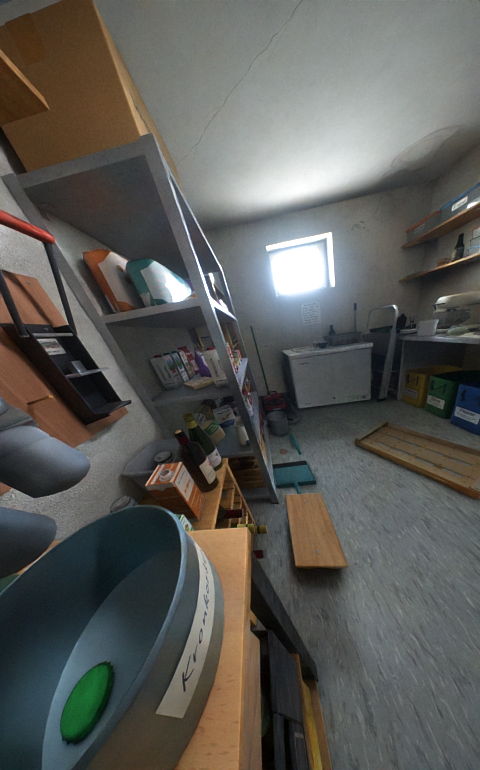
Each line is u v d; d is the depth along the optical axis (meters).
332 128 1.003
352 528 0.837
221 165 1.107
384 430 1.464
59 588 0.149
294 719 0.243
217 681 0.126
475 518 0.796
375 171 1.367
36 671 0.127
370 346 1.701
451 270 1.622
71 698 0.124
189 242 0.493
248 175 1.211
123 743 0.078
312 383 1.889
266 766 0.218
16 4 0.516
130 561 0.192
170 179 0.458
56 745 0.113
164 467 0.476
